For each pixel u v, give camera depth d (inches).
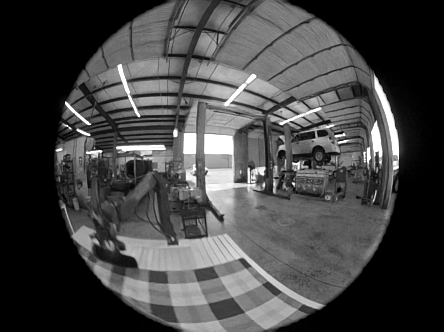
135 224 72.50
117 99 114.99
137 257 12.22
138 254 13.30
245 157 365.35
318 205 108.13
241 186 288.83
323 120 246.49
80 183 42.37
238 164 354.29
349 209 65.43
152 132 288.84
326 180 132.88
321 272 20.20
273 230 79.63
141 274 8.14
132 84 103.88
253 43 54.87
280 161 438.31
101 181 80.47
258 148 387.47
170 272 11.75
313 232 60.20
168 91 157.50
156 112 218.00
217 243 23.84
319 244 43.68
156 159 404.17
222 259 17.81
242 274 13.13
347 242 27.66
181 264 15.21
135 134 269.39
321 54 37.49
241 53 69.92
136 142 331.08
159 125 257.62
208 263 16.34
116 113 151.34
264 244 62.84
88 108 71.90
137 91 126.41
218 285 10.49
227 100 201.01
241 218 110.06
